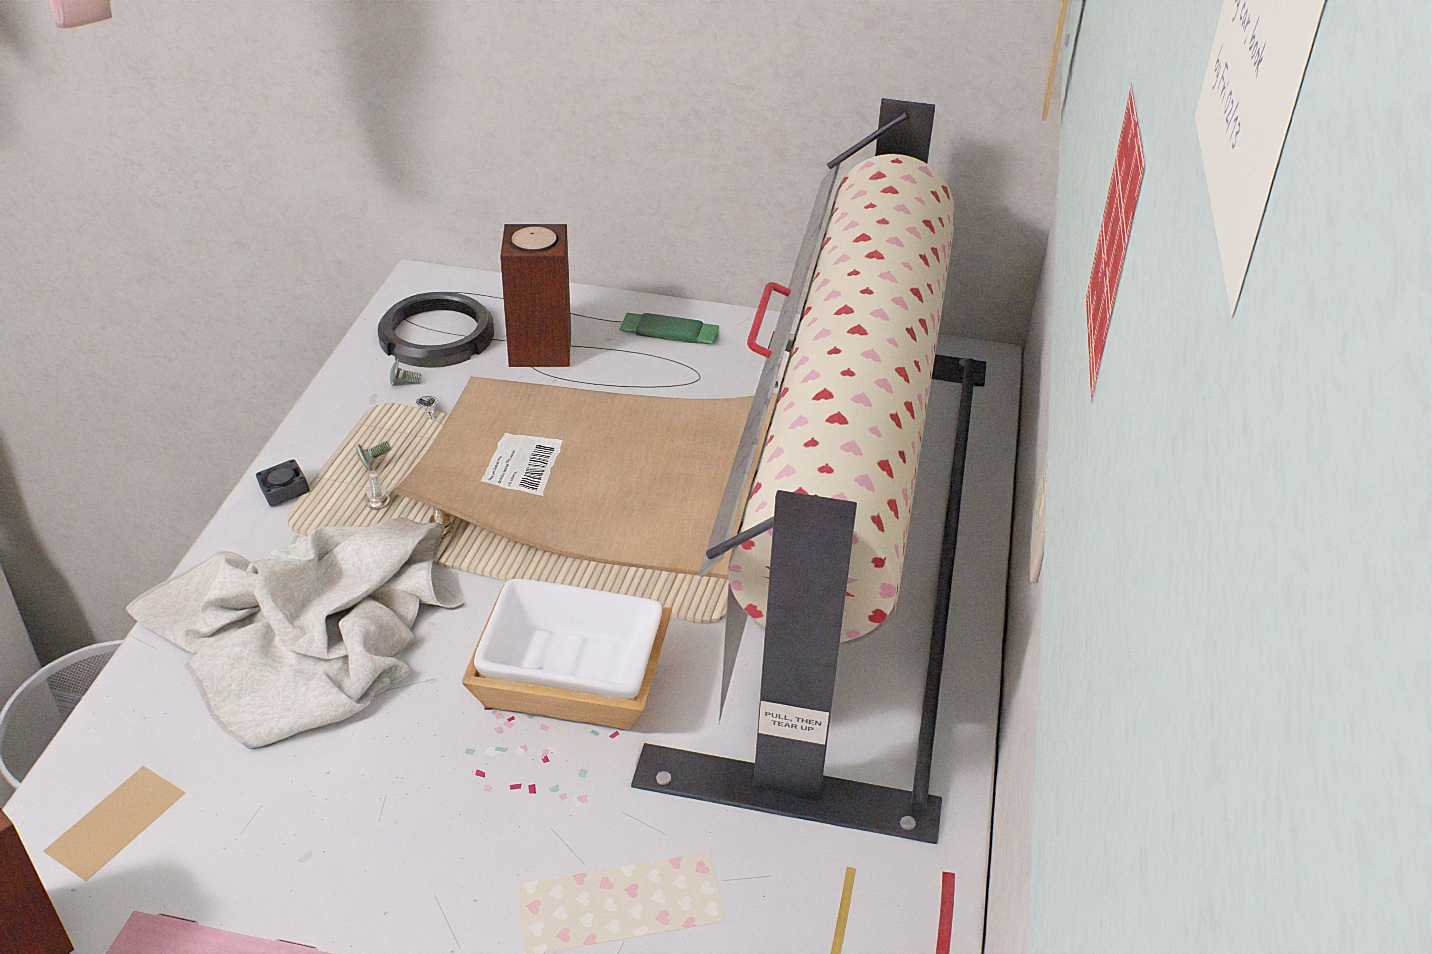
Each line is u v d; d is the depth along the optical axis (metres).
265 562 1.001
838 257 1.042
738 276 1.357
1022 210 1.255
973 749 0.960
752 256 1.341
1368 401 0.214
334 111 1.333
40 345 1.599
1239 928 0.239
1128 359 0.483
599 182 1.324
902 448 0.889
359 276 1.448
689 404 1.236
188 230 1.455
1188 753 0.299
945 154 1.237
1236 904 0.243
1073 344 0.680
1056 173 1.227
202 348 1.553
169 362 1.576
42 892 0.782
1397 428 0.199
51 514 1.779
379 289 1.376
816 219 1.124
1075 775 0.456
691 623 1.043
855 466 0.845
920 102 1.212
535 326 1.254
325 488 1.137
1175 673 0.325
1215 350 0.337
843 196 1.133
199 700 0.970
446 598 1.051
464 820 0.902
